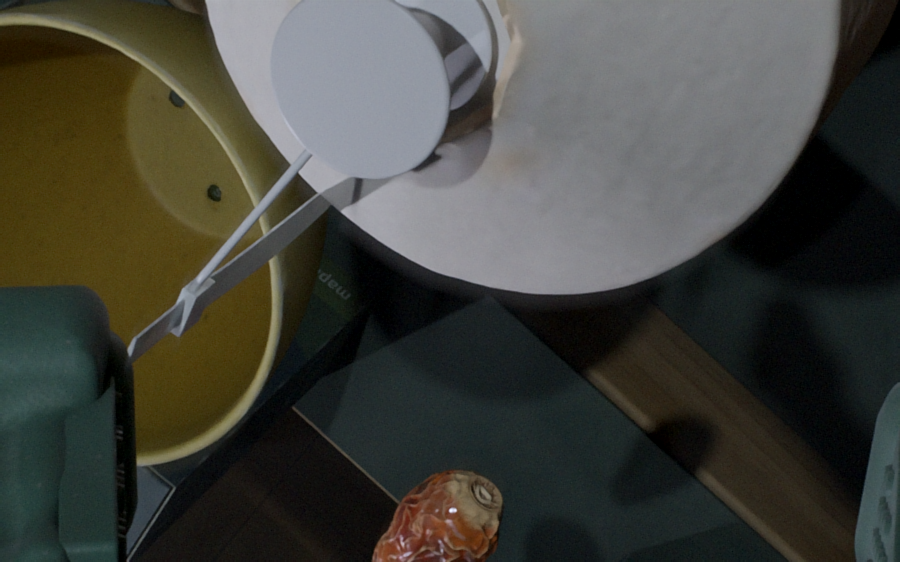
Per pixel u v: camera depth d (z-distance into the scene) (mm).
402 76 298
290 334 434
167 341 484
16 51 457
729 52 325
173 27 426
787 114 335
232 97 418
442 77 296
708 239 351
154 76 489
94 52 475
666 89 325
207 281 344
